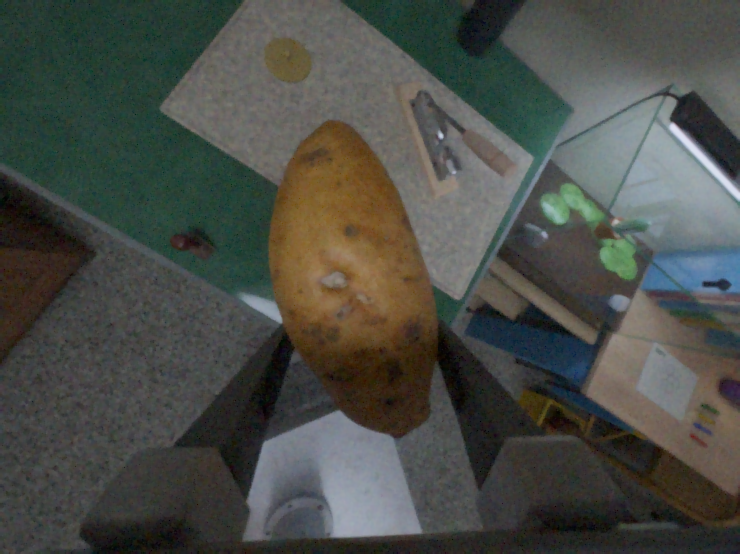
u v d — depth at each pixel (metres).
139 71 0.345
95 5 0.336
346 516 0.470
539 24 0.436
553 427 1.221
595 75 0.454
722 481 0.748
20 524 0.869
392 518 0.489
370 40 0.415
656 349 0.700
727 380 0.748
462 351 0.077
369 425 0.073
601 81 0.457
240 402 0.058
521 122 0.481
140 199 0.341
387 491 0.488
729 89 0.381
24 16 0.319
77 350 0.917
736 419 0.769
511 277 0.630
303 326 0.064
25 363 0.884
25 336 0.886
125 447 0.941
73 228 0.924
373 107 0.413
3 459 0.864
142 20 0.348
